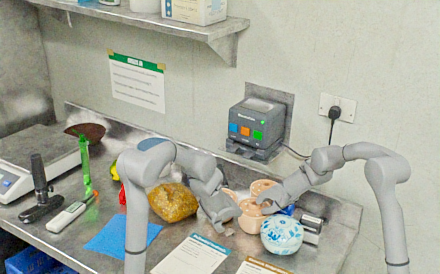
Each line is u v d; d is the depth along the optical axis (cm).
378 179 94.3
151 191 151.8
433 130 124.5
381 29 122.1
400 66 122.9
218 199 118.1
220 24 135.1
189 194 149.6
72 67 203.3
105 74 192.7
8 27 188.3
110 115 201.3
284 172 158.3
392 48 122.3
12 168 160.0
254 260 132.3
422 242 139.0
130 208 91.1
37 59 203.1
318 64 135.7
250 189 152.0
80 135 156.3
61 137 178.1
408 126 127.8
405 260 96.6
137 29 172.3
